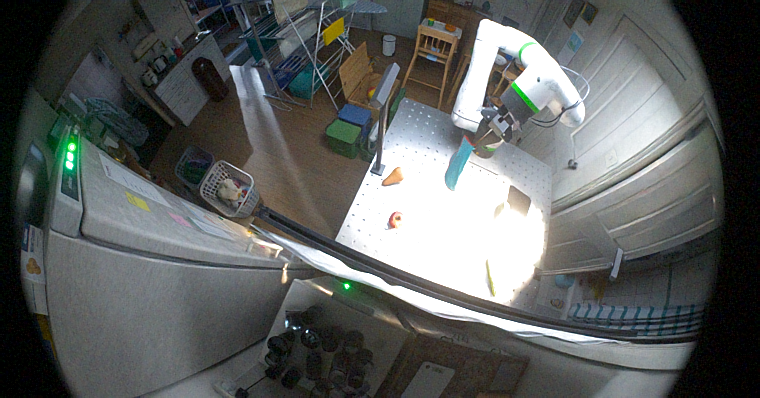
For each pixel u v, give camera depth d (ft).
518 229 2.959
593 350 1.063
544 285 5.182
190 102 6.786
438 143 3.473
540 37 5.519
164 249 0.958
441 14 7.287
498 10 6.404
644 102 0.977
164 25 3.988
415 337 2.684
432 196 3.147
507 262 2.786
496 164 3.305
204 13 8.397
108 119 4.418
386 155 3.374
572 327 0.668
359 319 2.678
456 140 3.496
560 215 3.458
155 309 0.871
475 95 2.473
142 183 1.457
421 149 3.419
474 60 2.228
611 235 2.452
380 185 3.202
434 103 7.499
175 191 4.201
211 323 1.635
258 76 8.215
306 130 7.031
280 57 8.674
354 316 2.692
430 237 2.942
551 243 4.376
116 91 5.979
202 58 5.674
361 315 2.701
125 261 0.624
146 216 0.962
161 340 0.893
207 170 5.556
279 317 2.649
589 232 2.998
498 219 2.866
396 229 2.982
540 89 1.141
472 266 2.789
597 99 2.307
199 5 9.023
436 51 5.616
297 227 0.871
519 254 2.819
